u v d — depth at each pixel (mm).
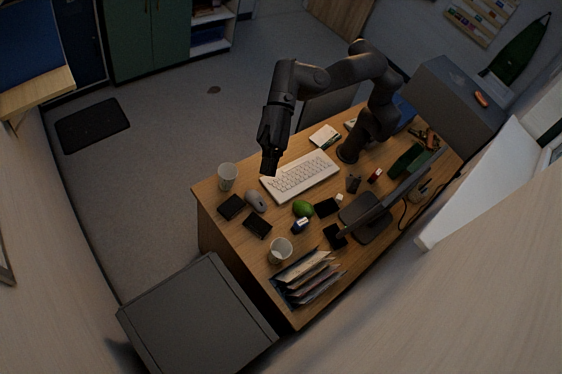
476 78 2144
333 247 1210
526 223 329
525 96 1902
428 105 1836
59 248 859
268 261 1122
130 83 2371
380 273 942
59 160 1839
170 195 1947
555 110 1025
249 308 900
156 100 2341
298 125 1727
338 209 1299
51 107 2018
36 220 739
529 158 1050
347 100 1778
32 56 768
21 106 759
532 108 1110
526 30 2104
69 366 431
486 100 1752
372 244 1275
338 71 876
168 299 849
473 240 466
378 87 1086
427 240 685
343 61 856
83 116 2073
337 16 3516
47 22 727
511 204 441
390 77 967
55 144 1891
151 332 783
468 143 1727
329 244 1224
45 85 825
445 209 755
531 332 165
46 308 491
